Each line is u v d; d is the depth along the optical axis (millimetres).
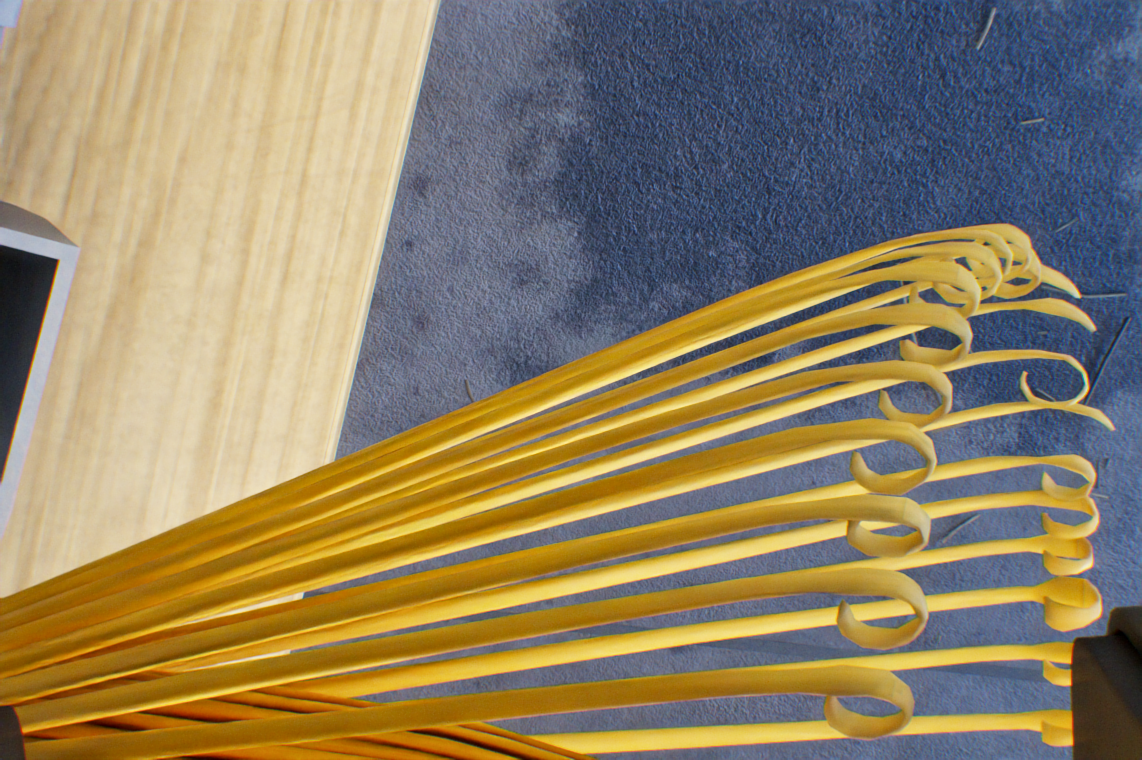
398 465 145
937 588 1597
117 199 447
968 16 1474
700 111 1441
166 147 447
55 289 400
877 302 143
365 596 120
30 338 407
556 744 164
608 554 112
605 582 161
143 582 135
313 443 474
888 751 1626
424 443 131
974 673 1626
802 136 1466
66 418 457
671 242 1461
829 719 102
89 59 438
